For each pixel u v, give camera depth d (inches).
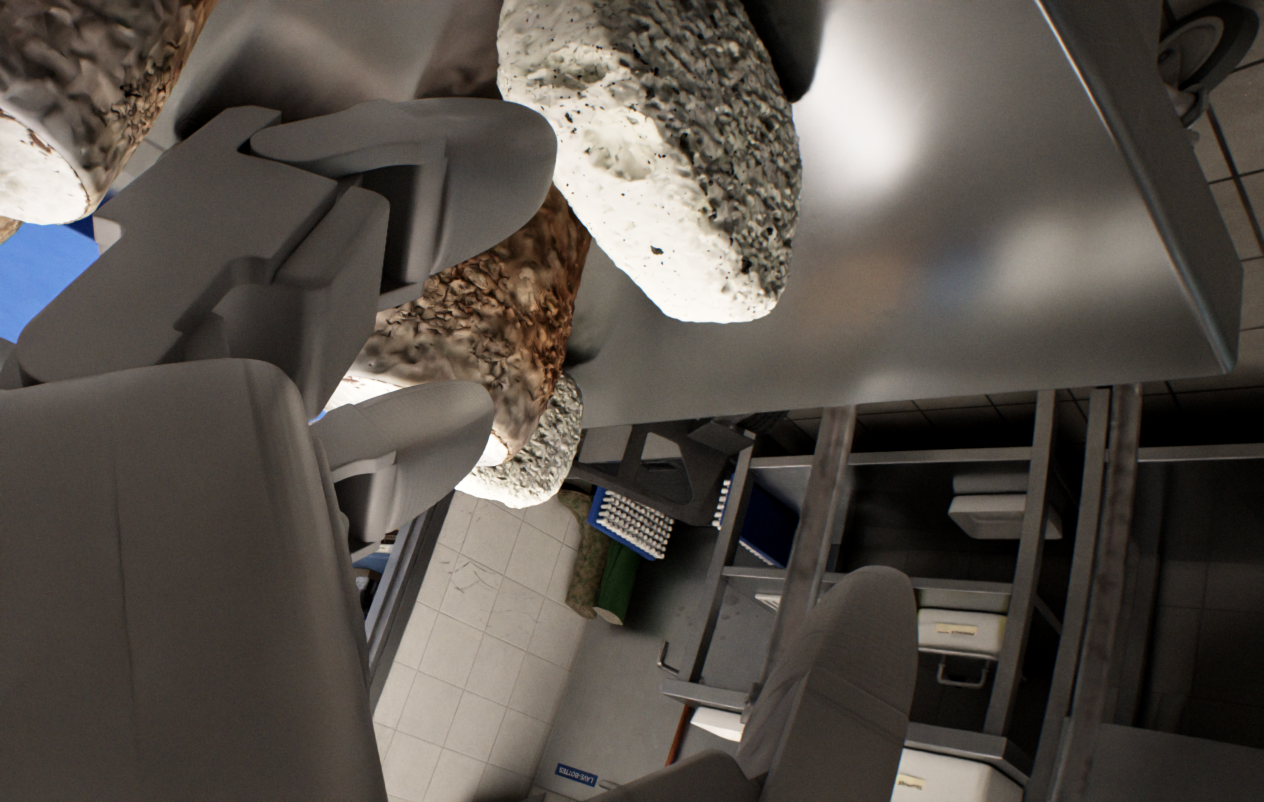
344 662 2.55
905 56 6.47
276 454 2.83
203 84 11.51
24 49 6.39
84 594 2.44
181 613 2.44
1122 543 28.16
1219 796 40.64
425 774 115.57
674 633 112.39
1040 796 49.70
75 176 7.17
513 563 121.36
